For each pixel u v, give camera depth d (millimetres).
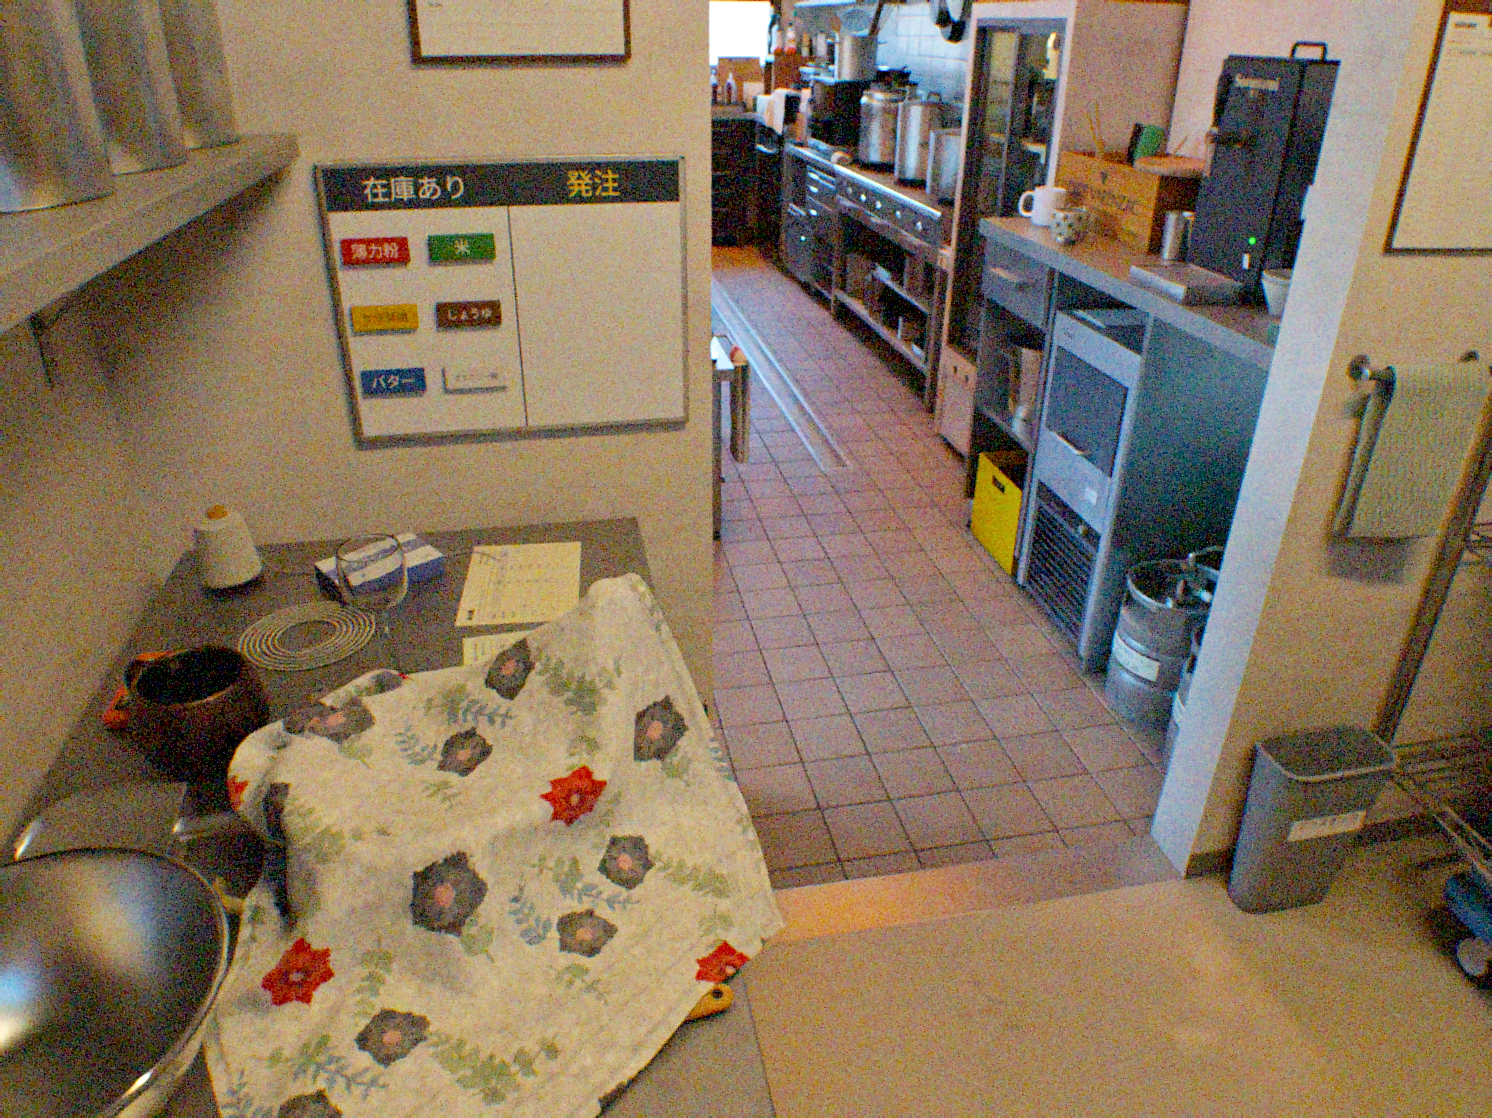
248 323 1126
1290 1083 1505
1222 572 1713
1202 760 1808
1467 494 1546
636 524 1284
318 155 1062
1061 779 2144
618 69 1081
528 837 677
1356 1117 1451
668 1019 629
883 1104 1483
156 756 812
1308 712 1750
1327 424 1474
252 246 1090
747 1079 607
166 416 1154
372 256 1102
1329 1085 1500
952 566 2987
